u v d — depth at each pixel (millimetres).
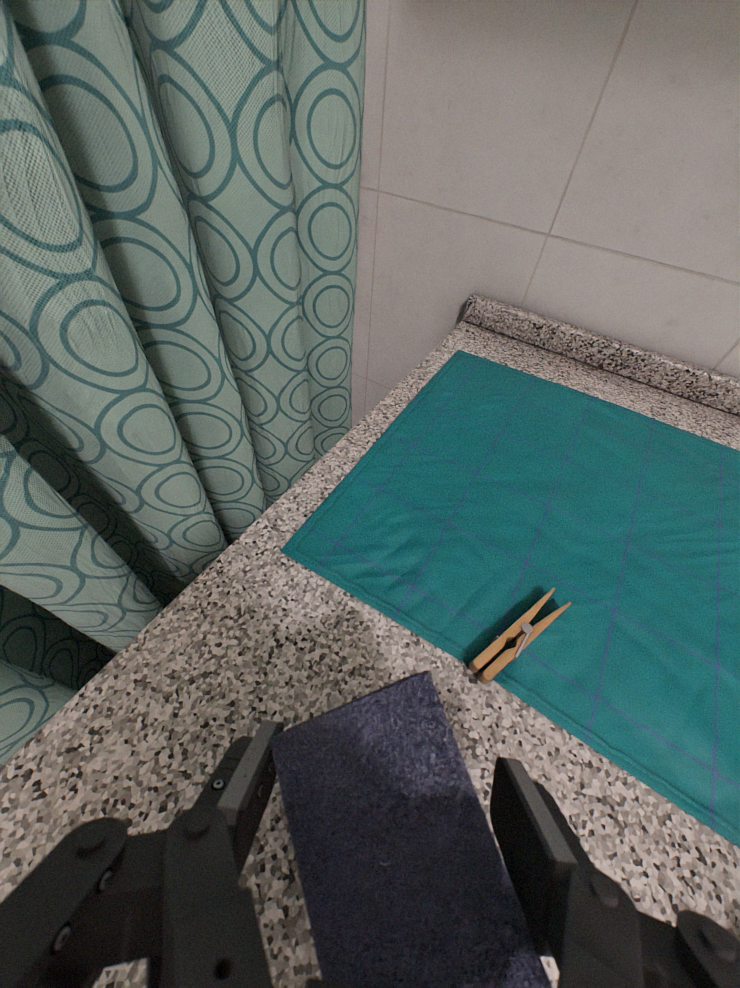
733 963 67
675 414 360
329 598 218
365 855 93
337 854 93
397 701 109
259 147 209
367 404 653
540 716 187
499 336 433
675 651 213
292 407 353
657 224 319
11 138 130
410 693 110
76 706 176
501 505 271
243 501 376
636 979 63
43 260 156
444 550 244
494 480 286
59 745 166
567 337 399
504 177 353
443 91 336
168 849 73
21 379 197
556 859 84
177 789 160
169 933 58
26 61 123
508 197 361
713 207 296
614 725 187
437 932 88
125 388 207
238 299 267
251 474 355
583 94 294
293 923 138
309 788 98
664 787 172
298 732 104
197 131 197
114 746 167
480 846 96
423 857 94
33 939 56
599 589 234
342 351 389
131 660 190
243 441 324
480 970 86
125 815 153
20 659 295
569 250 362
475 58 312
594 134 304
